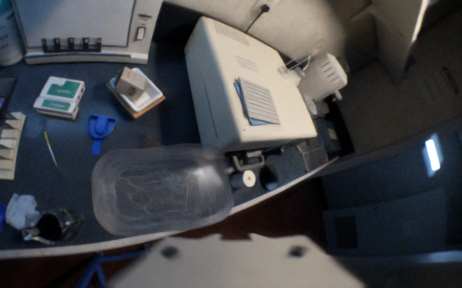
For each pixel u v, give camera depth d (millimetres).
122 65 350
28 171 154
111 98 310
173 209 314
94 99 284
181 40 475
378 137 819
